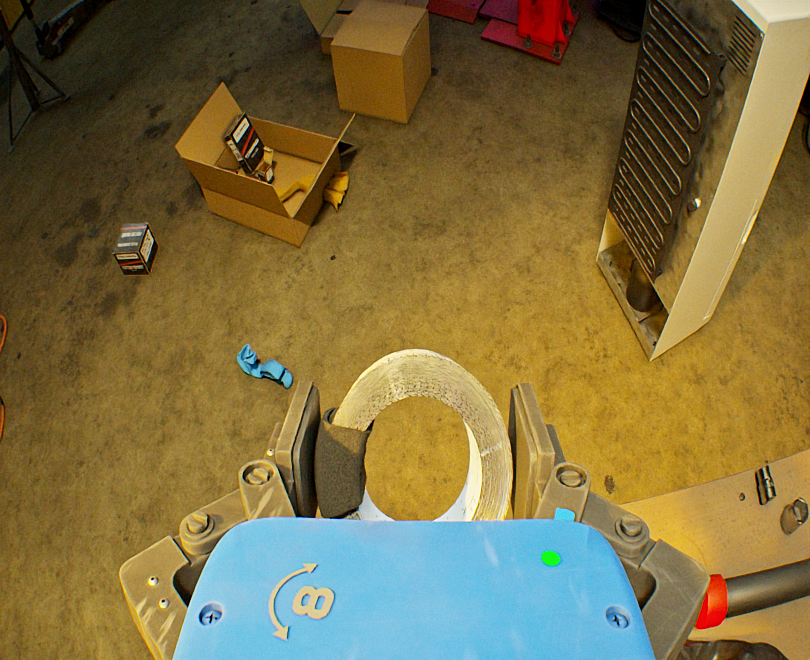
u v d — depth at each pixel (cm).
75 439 154.2
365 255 182.5
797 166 194.8
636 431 145.9
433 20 251.1
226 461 149.7
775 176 191.9
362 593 9.6
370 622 9.0
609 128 207.0
